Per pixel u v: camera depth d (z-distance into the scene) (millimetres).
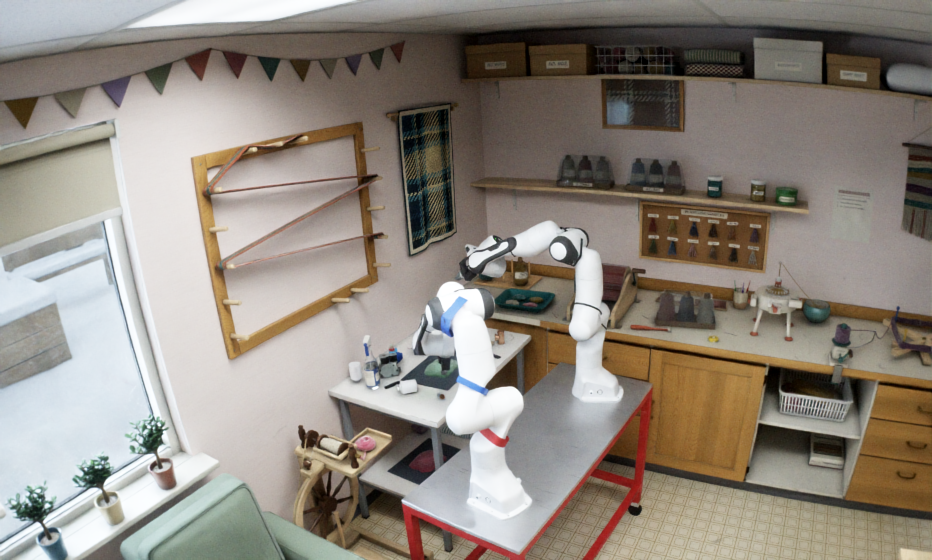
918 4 1150
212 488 1846
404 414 2435
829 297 2829
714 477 2928
